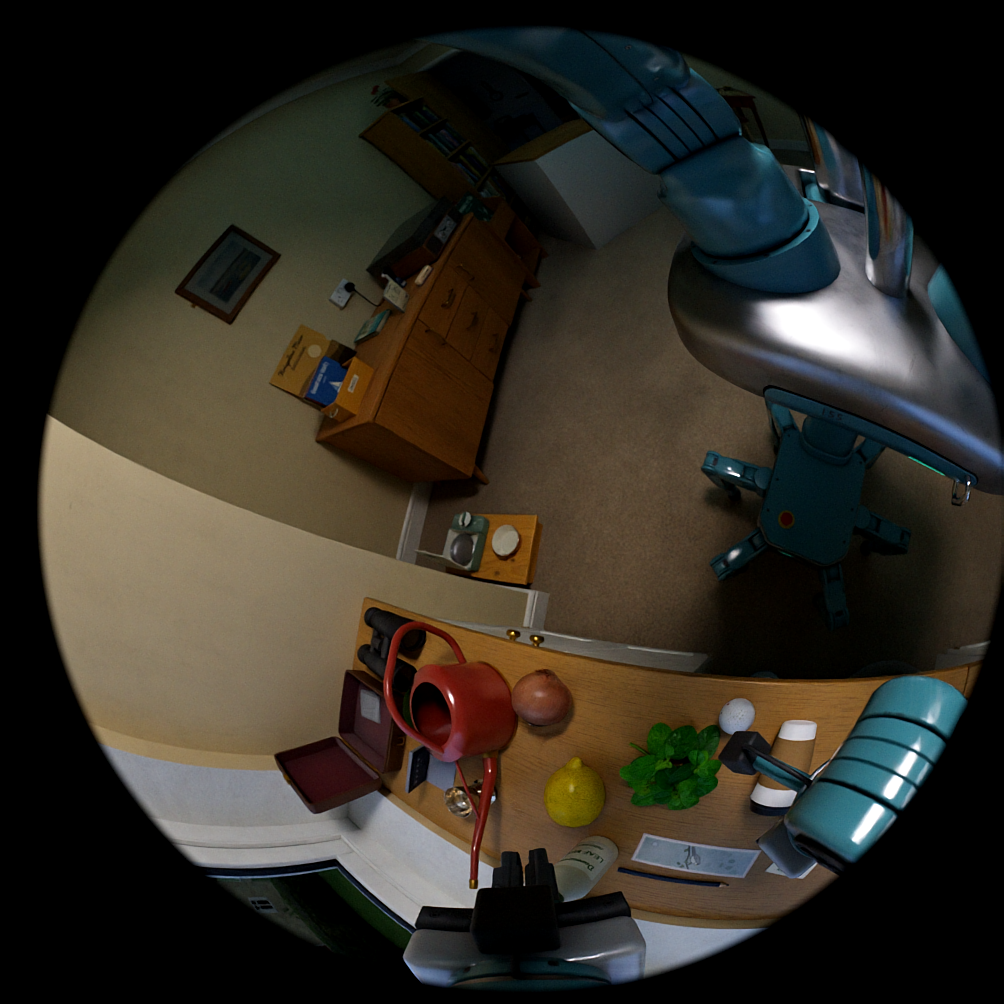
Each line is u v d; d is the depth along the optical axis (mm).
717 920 168
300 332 1236
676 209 204
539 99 2389
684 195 184
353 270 1409
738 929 128
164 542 378
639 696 389
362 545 1585
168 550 385
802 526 729
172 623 375
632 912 238
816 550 690
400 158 1385
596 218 1696
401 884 365
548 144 1297
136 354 617
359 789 452
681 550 1151
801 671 792
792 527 744
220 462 1012
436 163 1454
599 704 412
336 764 525
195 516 434
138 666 292
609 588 1251
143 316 593
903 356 138
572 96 90
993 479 82
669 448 1283
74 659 157
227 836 264
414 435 1283
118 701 226
